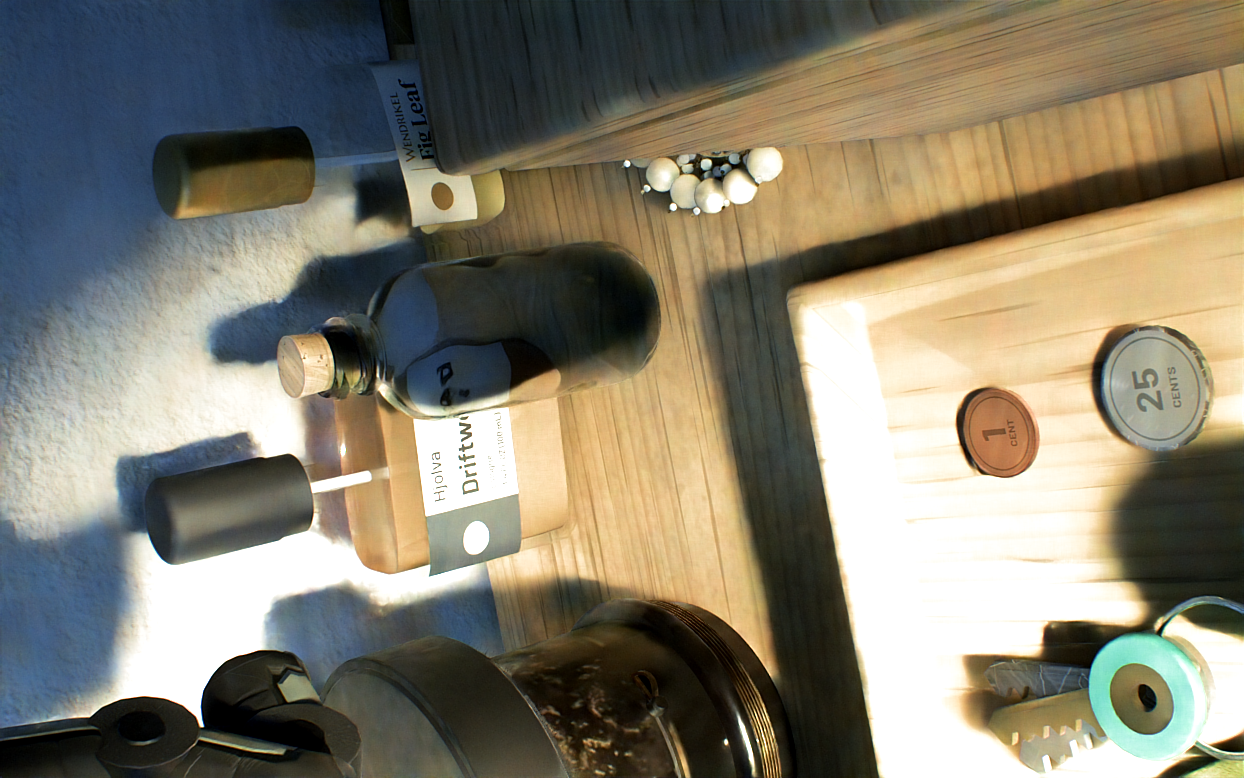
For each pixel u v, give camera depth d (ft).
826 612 1.216
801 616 1.240
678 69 0.620
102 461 1.430
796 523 1.226
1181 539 0.927
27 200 1.406
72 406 1.417
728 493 1.287
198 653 1.471
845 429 1.092
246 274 1.541
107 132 1.461
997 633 1.060
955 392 1.055
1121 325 0.937
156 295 1.479
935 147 1.047
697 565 1.336
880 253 1.105
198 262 1.510
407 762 1.142
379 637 1.594
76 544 1.407
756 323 1.223
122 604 1.428
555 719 1.165
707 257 1.256
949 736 1.113
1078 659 1.007
